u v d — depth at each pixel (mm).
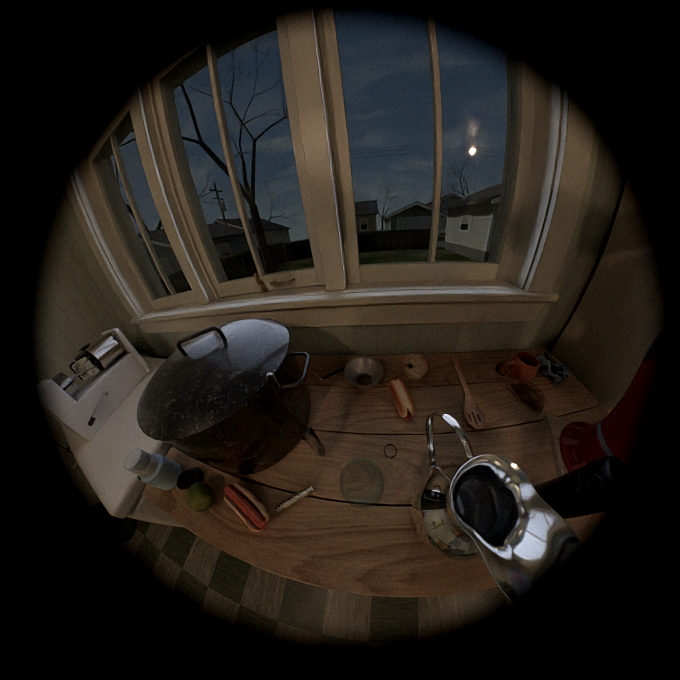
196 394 201
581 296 383
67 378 262
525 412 333
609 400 256
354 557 178
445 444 323
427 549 174
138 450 216
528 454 253
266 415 259
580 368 374
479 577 118
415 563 159
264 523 204
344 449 348
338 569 164
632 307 202
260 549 184
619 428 122
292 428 331
